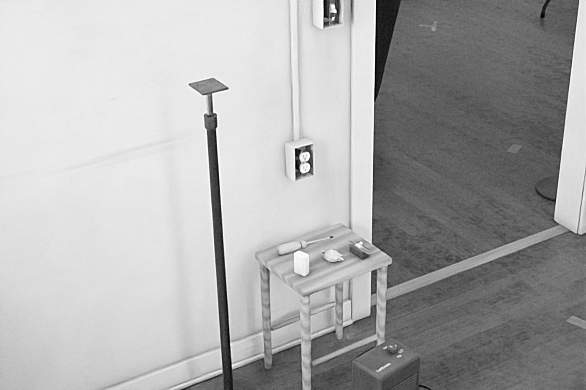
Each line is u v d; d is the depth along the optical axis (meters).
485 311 3.669
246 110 3.037
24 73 2.623
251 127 3.072
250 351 3.424
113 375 3.177
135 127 2.860
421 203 4.411
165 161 2.959
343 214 3.417
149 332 3.183
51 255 2.884
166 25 2.783
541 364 3.386
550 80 5.654
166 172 2.976
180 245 3.110
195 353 3.319
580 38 3.839
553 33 6.358
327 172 3.304
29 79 2.637
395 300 3.747
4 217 2.759
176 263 3.130
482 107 5.338
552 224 4.220
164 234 3.062
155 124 2.891
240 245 3.235
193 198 3.065
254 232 3.244
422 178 4.623
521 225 4.219
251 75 2.996
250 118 3.056
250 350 3.422
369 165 3.365
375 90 4.897
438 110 5.317
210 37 2.871
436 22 6.606
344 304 3.572
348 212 3.426
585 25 3.799
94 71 2.725
